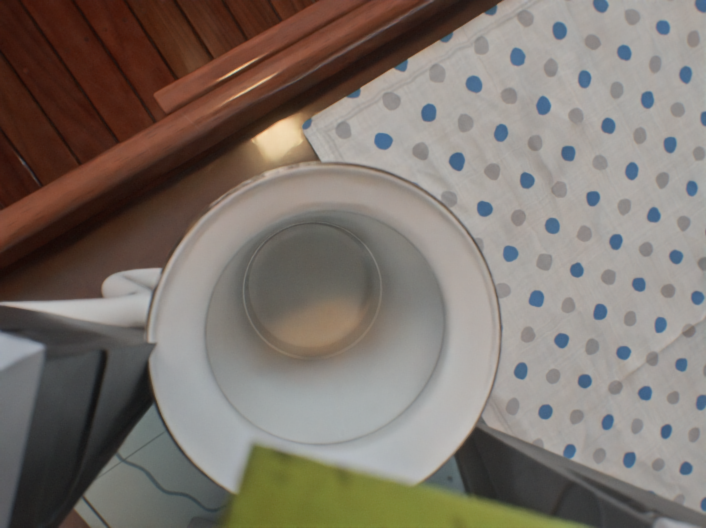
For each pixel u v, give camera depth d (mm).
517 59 210
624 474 233
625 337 228
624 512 53
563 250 219
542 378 221
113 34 954
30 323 57
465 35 204
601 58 217
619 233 224
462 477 95
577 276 221
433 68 202
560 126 216
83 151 956
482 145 209
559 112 215
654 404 234
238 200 77
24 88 930
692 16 226
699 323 236
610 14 217
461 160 207
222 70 201
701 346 237
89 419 58
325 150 195
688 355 236
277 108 194
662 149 226
